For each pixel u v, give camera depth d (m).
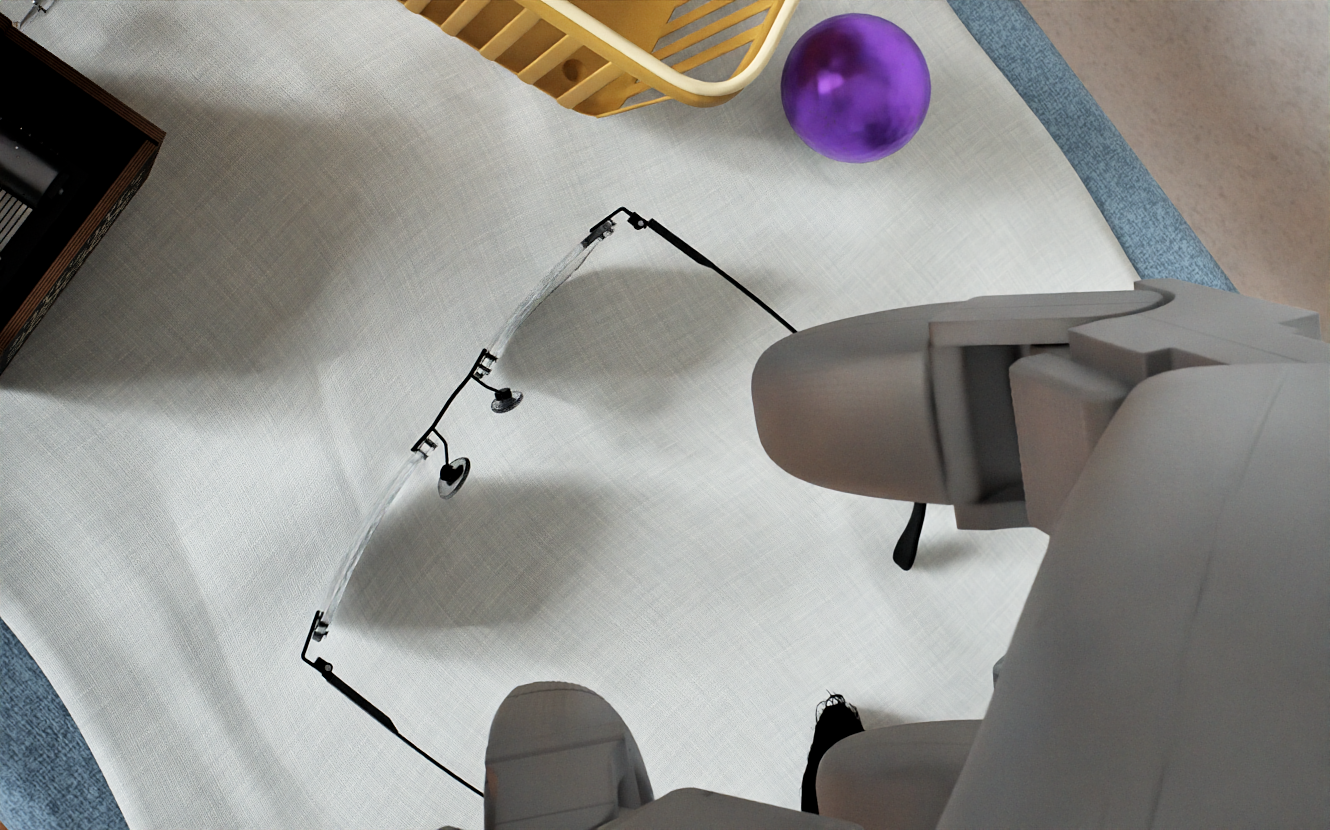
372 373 0.471
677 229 0.520
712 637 0.501
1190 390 0.166
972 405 0.224
